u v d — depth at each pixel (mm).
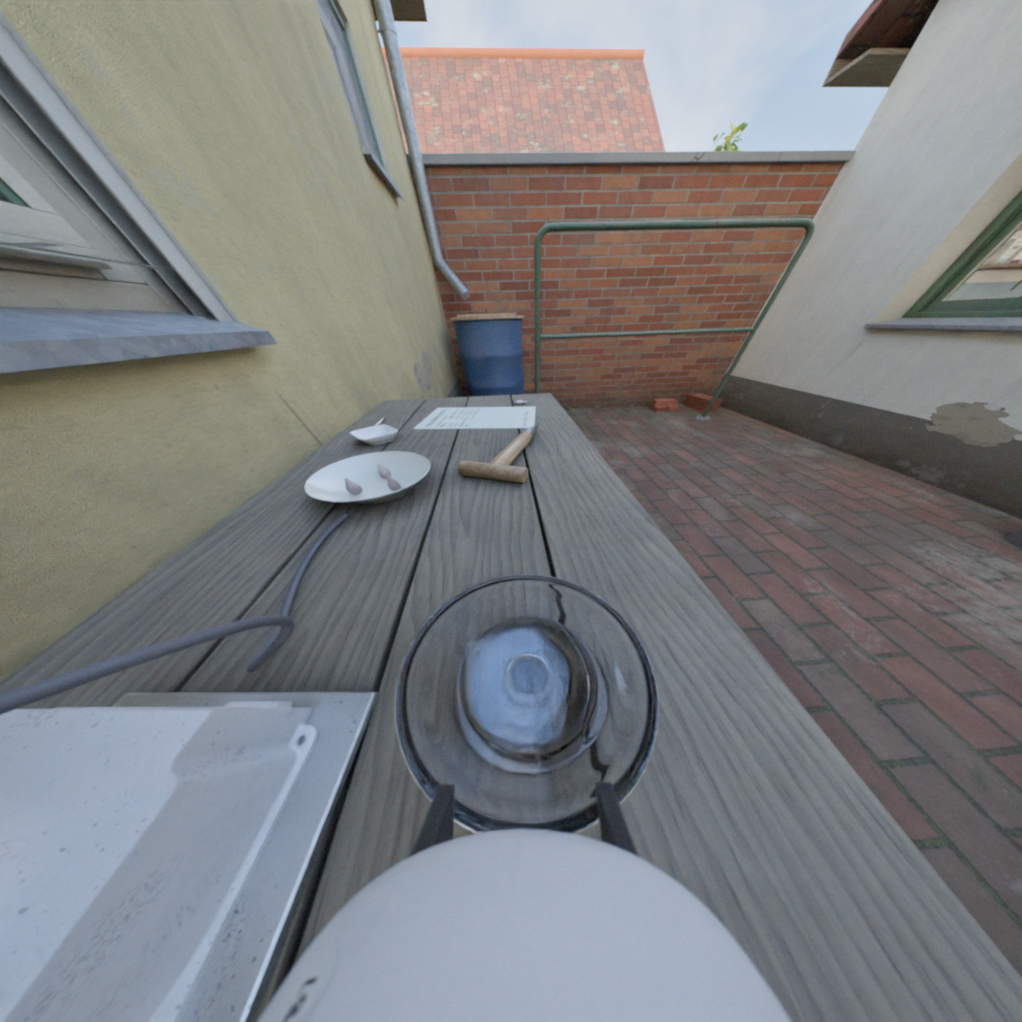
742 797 137
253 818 121
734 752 151
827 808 133
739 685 178
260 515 355
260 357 471
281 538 315
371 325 913
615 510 342
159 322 338
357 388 779
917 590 1013
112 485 279
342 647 206
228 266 431
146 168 338
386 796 140
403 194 1482
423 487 403
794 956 103
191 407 358
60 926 74
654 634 208
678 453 2072
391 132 1389
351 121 936
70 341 241
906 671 789
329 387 651
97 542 265
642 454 2075
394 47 1350
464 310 2317
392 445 547
